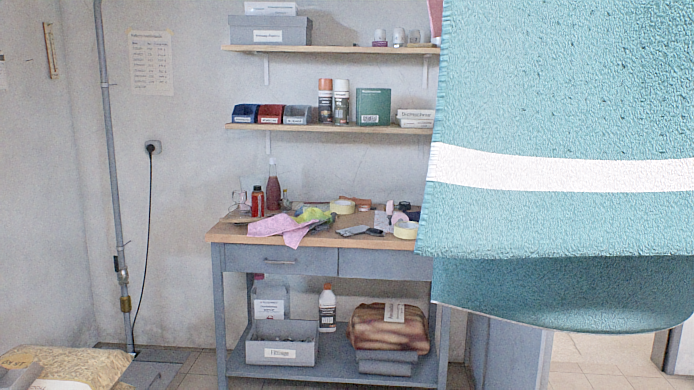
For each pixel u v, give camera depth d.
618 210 0.260
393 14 2.262
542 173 0.257
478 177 0.240
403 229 1.940
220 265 2.029
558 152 0.260
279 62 2.348
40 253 2.282
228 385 2.414
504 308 0.341
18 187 2.130
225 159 2.477
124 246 2.628
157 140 2.471
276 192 2.292
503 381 1.868
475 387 2.394
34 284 2.249
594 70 0.265
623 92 0.264
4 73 2.027
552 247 0.253
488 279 0.339
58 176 2.390
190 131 2.457
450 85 0.225
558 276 0.319
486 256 0.241
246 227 2.060
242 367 2.182
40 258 2.283
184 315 2.697
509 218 0.248
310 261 1.989
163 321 2.715
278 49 2.081
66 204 2.457
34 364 1.330
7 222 2.075
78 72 2.429
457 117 0.229
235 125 2.169
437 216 0.225
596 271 0.312
